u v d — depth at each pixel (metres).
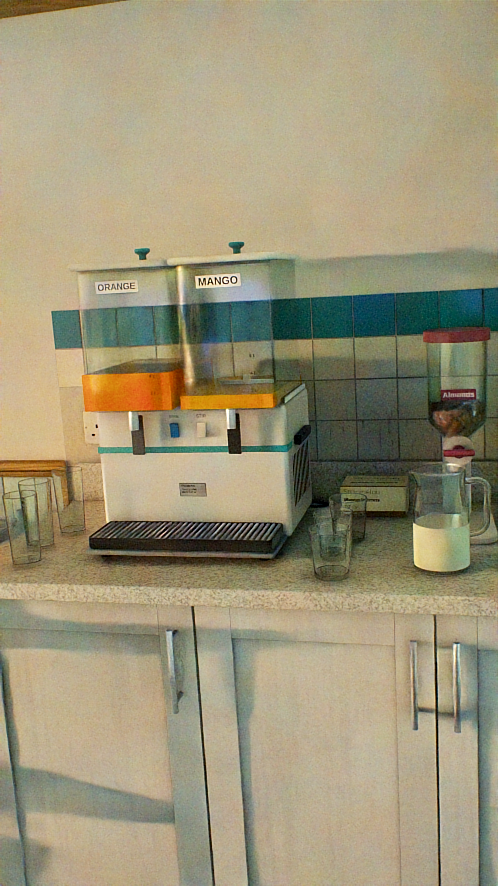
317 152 1.980
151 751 1.719
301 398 1.921
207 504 1.828
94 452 2.265
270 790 1.673
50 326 2.223
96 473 2.258
